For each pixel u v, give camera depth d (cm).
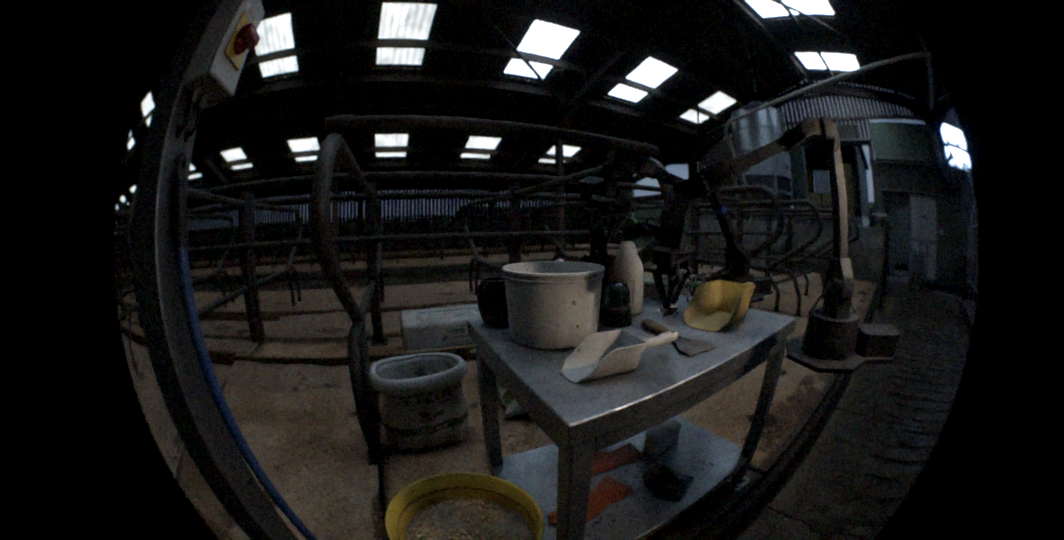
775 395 125.6
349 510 61.0
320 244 68.9
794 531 50.6
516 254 271.1
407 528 46.0
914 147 293.3
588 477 40.8
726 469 70.0
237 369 117.4
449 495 59.2
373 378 94.0
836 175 39.9
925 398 53.9
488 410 81.0
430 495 56.5
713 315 79.6
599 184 74.3
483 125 98.4
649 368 51.7
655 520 56.5
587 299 62.9
